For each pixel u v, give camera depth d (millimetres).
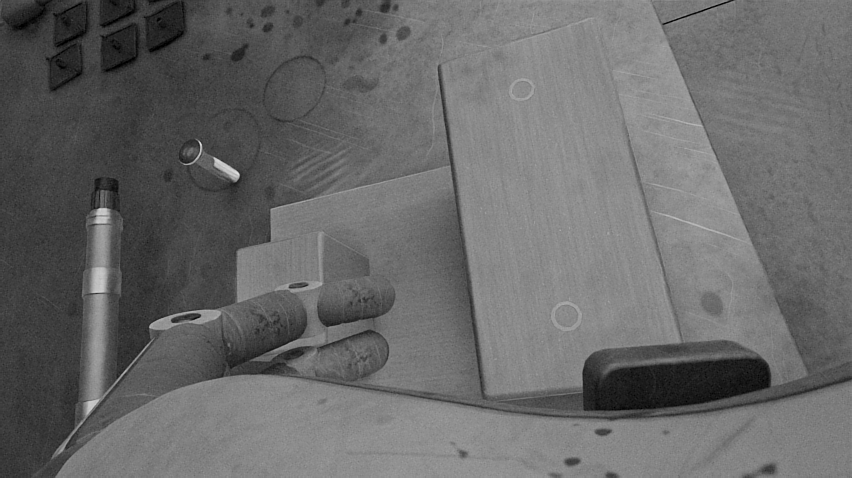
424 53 375
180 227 406
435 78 366
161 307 390
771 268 1047
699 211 285
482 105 188
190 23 470
